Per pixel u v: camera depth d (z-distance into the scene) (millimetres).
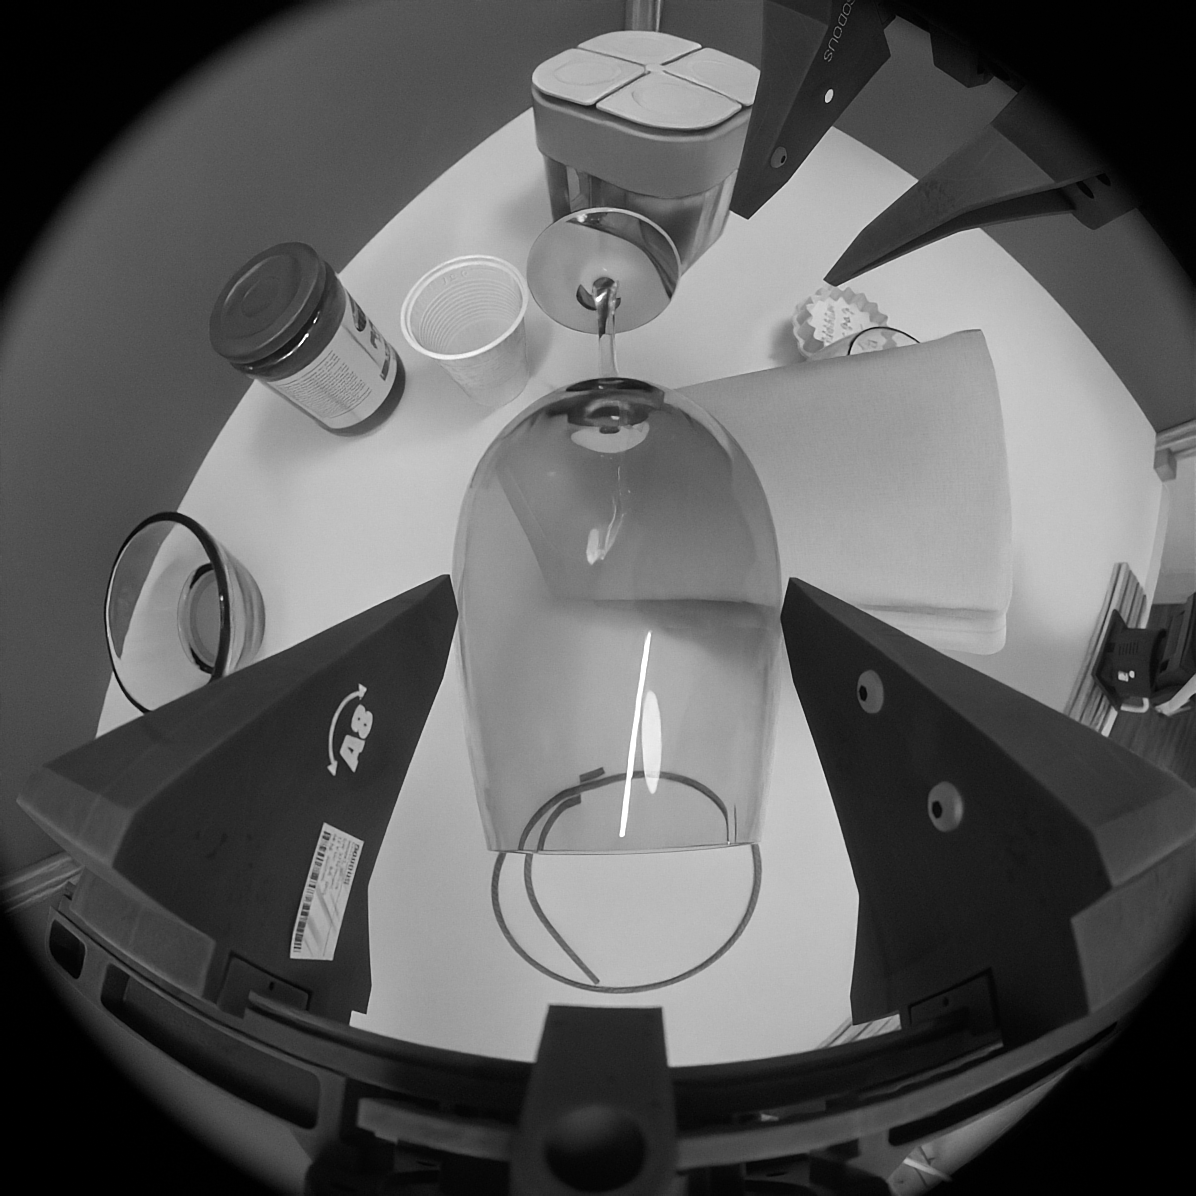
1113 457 340
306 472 341
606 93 185
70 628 263
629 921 331
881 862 62
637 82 185
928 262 345
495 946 331
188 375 272
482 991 329
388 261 346
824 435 173
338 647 66
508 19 222
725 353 342
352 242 330
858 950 65
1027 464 340
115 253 147
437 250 346
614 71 185
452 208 347
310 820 57
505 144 349
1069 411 341
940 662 60
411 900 332
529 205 347
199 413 306
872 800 66
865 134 335
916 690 56
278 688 54
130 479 271
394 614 78
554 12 240
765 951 330
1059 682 334
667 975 329
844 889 331
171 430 287
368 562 339
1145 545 337
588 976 325
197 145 141
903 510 173
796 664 92
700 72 186
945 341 131
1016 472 339
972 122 230
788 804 333
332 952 58
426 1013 328
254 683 55
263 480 341
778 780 334
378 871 332
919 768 55
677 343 342
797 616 92
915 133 292
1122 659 285
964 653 336
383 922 331
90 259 132
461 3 178
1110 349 325
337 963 59
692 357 342
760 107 71
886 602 192
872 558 187
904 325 343
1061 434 341
